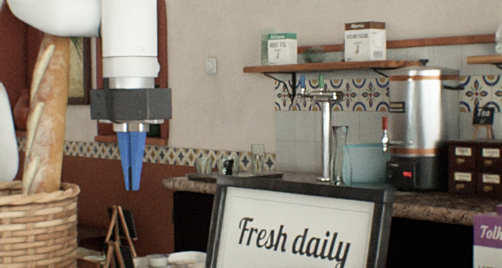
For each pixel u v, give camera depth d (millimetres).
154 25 1319
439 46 4023
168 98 1316
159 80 6118
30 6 1319
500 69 3782
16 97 7563
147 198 5870
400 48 4196
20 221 1245
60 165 1407
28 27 7576
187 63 5484
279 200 873
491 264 1193
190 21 5447
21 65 7583
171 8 5592
